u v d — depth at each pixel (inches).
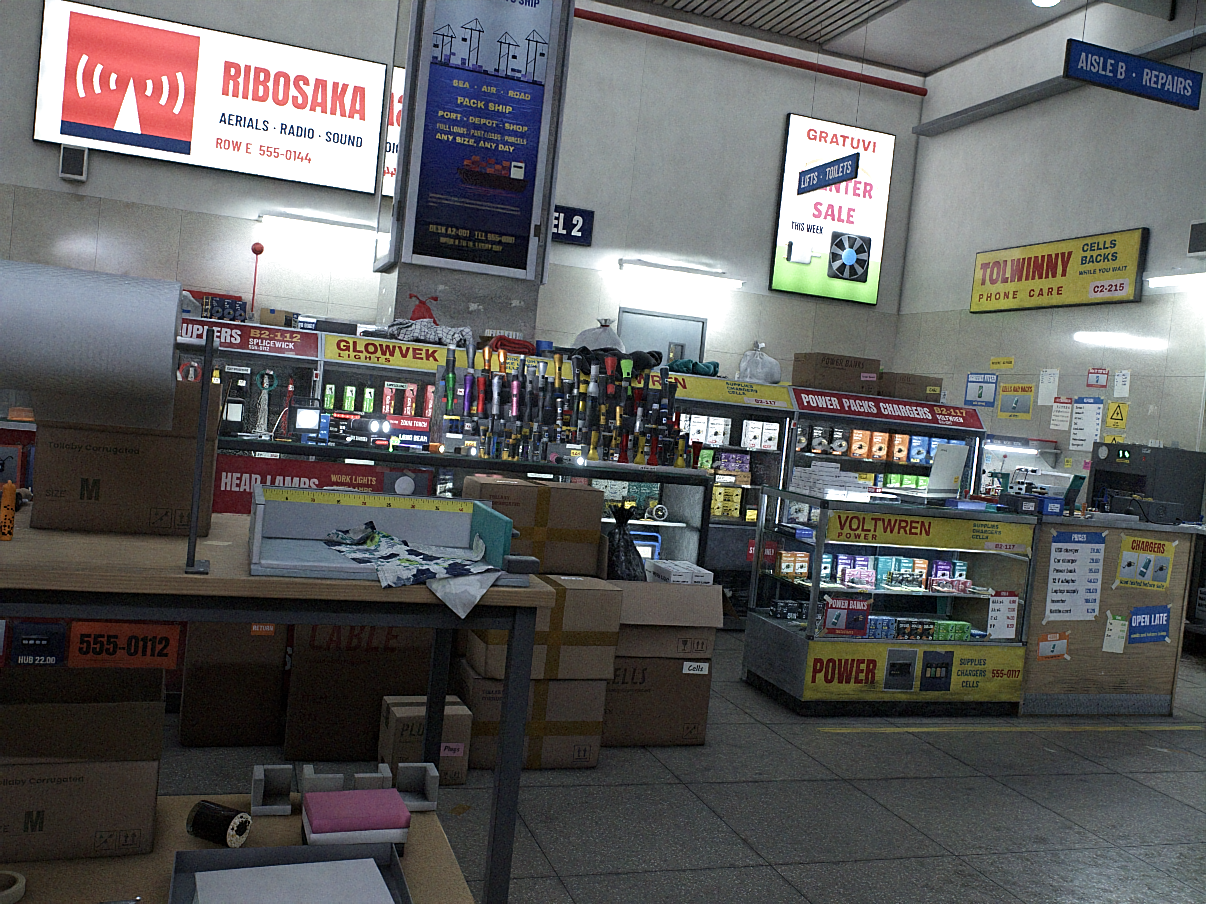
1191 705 208.71
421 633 132.63
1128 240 315.84
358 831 87.13
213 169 339.55
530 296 237.98
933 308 406.22
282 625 133.28
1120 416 316.14
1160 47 302.65
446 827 114.59
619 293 388.66
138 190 334.47
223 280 344.47
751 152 401.69
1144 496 282.27
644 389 179.81
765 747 154.05
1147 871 122.38
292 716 128.98
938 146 411.78
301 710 129.22
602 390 174.20
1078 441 330.99
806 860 115.64
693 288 397.99
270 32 343.71
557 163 239.82
